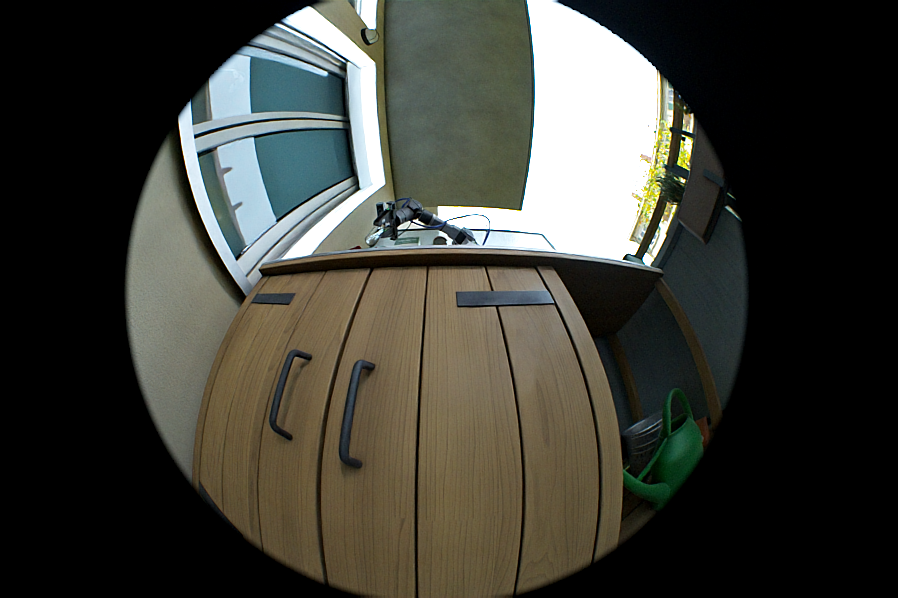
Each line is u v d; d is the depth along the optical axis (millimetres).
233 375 144
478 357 203
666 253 287
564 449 107
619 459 62
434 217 700
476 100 1077
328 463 104
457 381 183
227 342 184
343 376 183
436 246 330
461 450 128
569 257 313
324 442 122
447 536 51
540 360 192
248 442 80
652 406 248
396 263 332
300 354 174
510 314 246
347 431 110
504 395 167
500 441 131
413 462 120
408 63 709
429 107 1166
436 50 574
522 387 171
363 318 246
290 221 675
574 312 238
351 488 88
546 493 73
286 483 64
